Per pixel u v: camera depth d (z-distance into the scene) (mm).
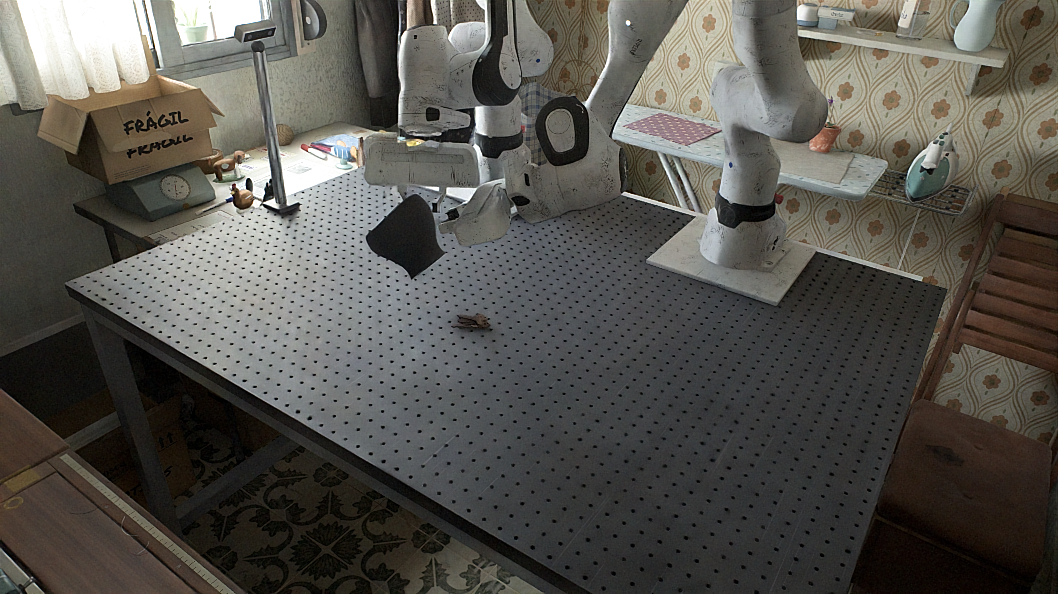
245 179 2206
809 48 2179
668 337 1301
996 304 2032
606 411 1119
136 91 2040
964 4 1916
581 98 2706
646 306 1388
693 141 2170
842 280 1509
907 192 1887
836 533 931
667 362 1236
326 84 2643
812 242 2423
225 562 1895
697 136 2212
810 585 870
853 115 2186
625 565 876
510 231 1641
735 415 1123
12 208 1914
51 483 1116
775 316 1377
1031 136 1951
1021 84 1916
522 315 1343
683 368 1223
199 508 1781
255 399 1121
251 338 1245
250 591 1824
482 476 991
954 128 2047
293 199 1712
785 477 1013
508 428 1076
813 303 1424
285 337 1252
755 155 1418
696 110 2466
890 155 2173
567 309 1367
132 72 1937
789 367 1238
